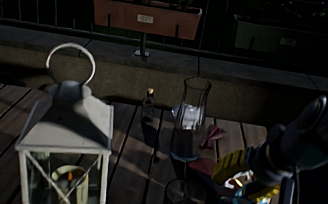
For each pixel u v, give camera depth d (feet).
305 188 6.494
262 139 3.299
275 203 2.505
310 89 6.701
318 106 1.032
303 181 6.682
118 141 2.922
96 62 6.881
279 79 6.923
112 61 6.756
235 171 1.403
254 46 6.169
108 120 1.878
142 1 6.170
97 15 6.128
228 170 1.413
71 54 6.757
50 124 1.636
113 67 6.901
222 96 7.004
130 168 2.623
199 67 6.896
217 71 6.823
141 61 6.725
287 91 6.758
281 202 1.121
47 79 7.141
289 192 1.141
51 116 1.646
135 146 2.892
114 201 2.292
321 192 6.455
